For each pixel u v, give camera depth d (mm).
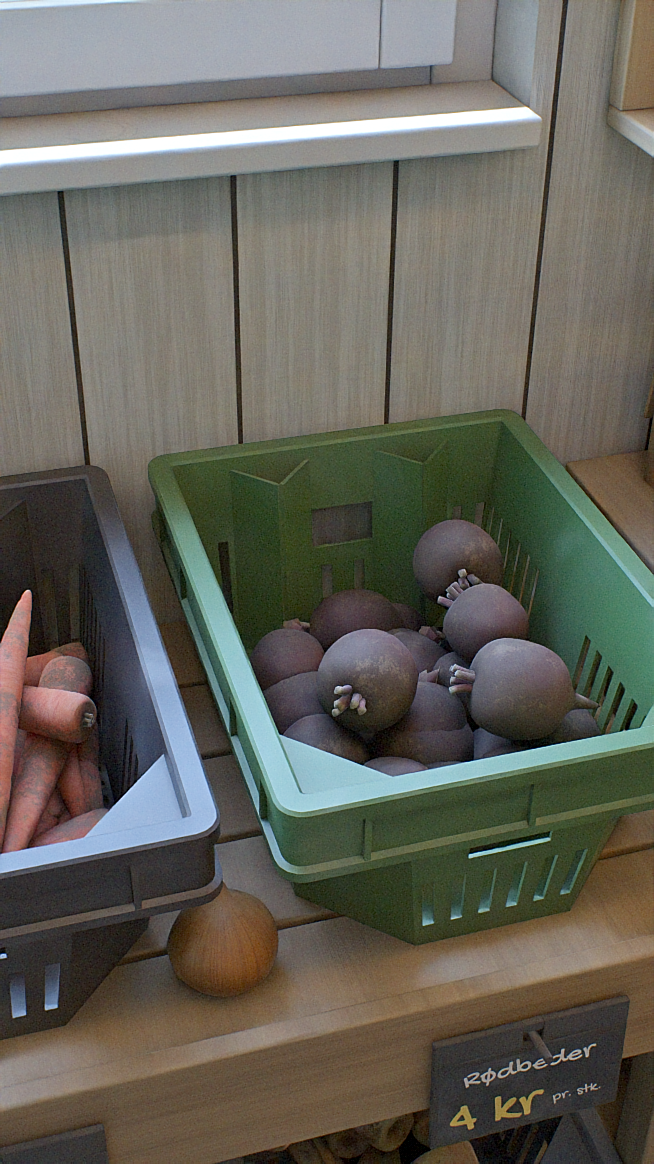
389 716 933
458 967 905
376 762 935
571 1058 912
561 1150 1138
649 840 999
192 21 984
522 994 877
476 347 1140
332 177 1025
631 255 1133
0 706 893
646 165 1092
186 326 1058
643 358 1192
